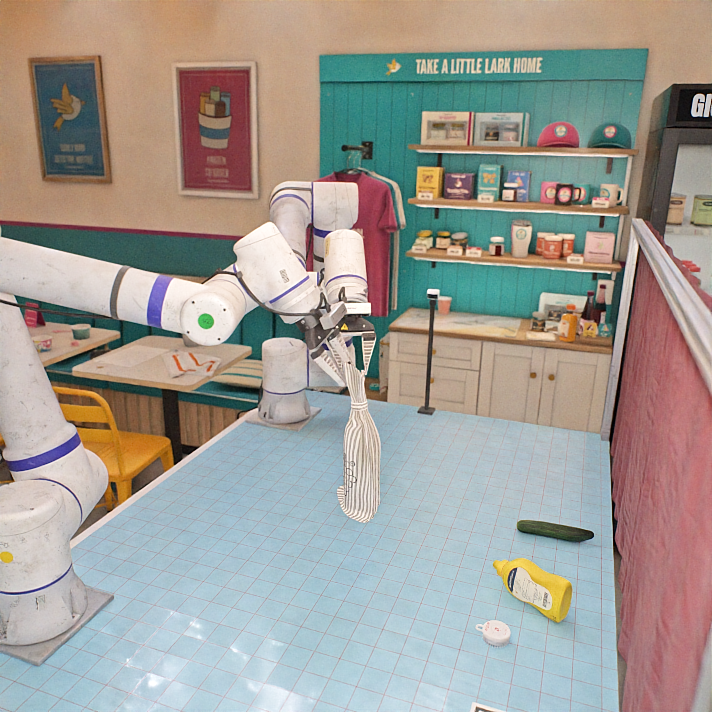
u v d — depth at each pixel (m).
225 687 1.214
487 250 3.340
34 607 1.287
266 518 1.780
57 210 4.134
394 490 1.945
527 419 3.092
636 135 3.006
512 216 3.254
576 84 2.998
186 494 1.893
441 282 3.463
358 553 1.634
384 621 1.397
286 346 2.332
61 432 1.419
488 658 1.300
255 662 1.276
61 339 3.339
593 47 2.958
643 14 2.862
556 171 3.131
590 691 1.224
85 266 1.155
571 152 2.828
